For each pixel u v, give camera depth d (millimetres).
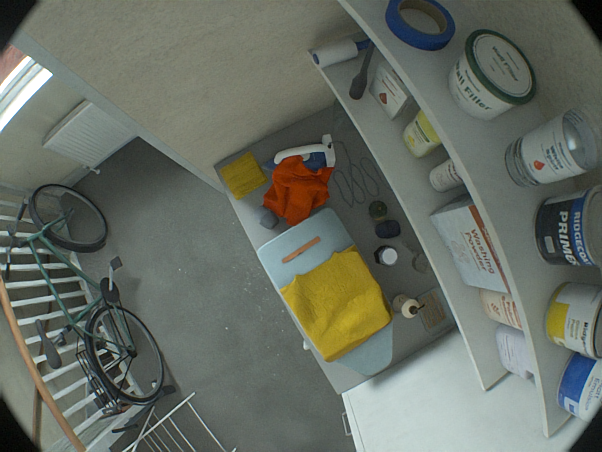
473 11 394
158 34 434
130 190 2095
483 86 307
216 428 1965
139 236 2070
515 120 385
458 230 566
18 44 235
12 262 1979
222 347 2016
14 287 1233
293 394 1991
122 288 2041
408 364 1084
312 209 1180
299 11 566
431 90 387
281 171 1120
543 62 323
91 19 306
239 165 1186
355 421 885
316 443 1958
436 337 1143
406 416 769
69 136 1486
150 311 2031
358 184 1181
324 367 1136
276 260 1072
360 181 1188
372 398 979
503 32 365
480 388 686
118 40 387
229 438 1958
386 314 977
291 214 1161
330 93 1094
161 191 2093
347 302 1042
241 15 501
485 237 477
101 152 1888
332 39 737
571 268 369
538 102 384
